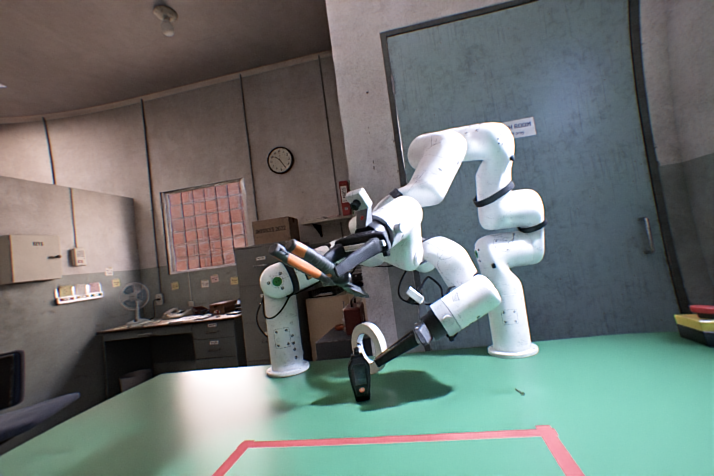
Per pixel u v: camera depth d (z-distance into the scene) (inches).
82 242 134.10
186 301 154.15
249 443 25.69
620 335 38.67
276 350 41.21
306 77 148.31
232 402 34.49
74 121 167.93
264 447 24.85
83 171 166.17
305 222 134.03
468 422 24.49
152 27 119.08
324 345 74.48
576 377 29.35
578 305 57.95
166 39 125.48
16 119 171.75
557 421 23.03
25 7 112.72
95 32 119.84
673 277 55.75
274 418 29.51
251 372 43.98
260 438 26.27
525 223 37.08
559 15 60.22
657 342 35.51
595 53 59.00
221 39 129.43
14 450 33.77
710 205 53.06
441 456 20.93
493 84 61.69
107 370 133.23
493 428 23.24
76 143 167.36
